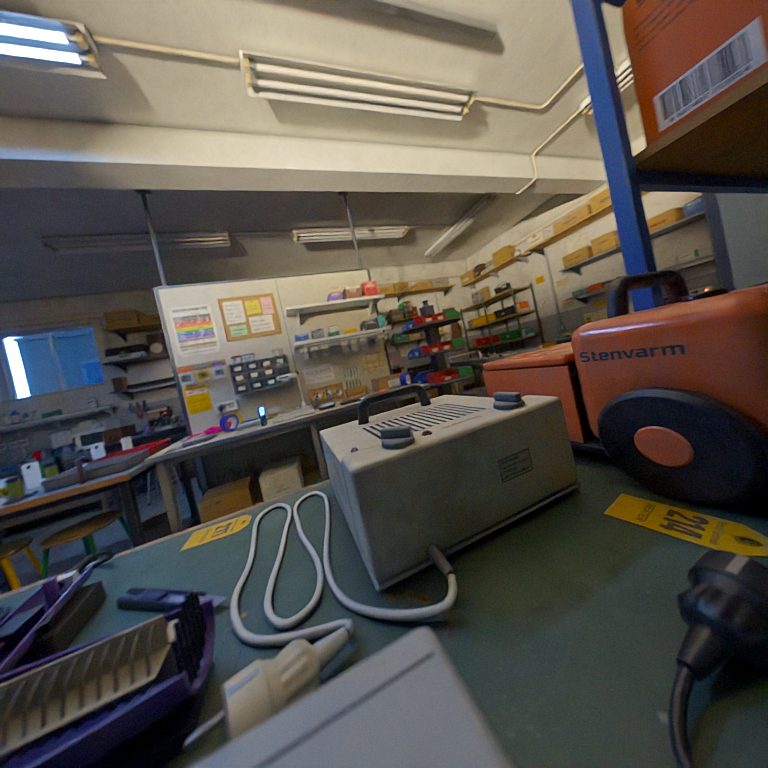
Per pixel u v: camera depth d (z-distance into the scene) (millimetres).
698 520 214
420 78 1635
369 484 208
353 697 79
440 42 1467
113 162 1501
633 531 218
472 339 5085
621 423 266
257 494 2004
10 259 2428
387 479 213
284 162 1806
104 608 266
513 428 256
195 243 2671
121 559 352
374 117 1825
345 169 1946
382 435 243
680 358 233
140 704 133
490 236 4387
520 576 200
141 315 3295
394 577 212
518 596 185
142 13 1122
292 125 1754
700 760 104
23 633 206
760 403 199
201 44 1260
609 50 444
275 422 1626
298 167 1835
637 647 143
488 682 142
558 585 187
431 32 1413
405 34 1396
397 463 216
